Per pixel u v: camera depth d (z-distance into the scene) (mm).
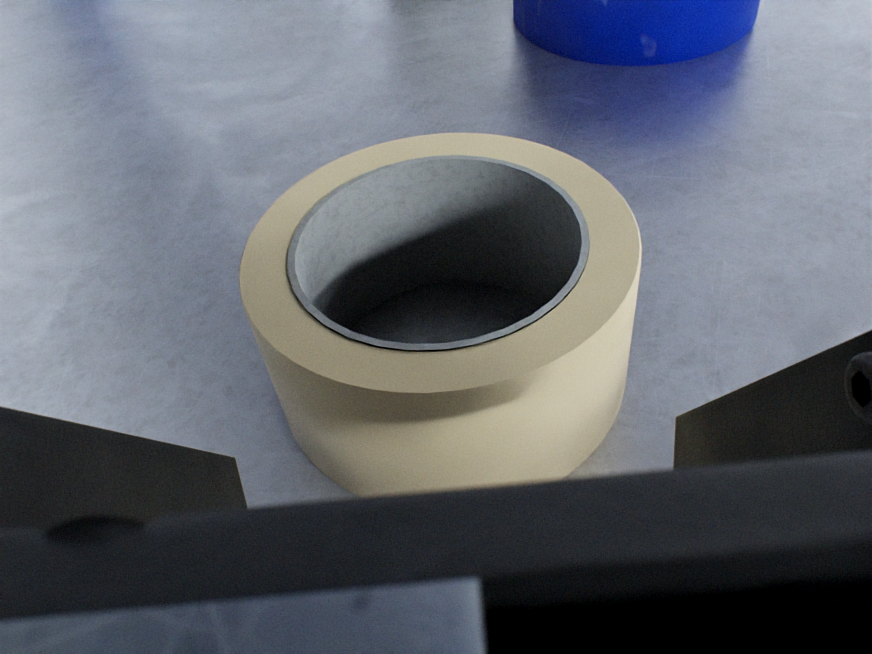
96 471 80
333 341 176
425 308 253
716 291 247
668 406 216
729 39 360
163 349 250
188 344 251
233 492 127
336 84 371
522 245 238
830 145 299
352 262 236
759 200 278
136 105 374
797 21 376
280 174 318
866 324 231
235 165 327
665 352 230
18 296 276
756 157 297
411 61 381
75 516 75
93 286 277
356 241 233
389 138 331
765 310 239
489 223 239
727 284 249
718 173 292
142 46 423
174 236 294
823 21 373
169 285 273
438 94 355
